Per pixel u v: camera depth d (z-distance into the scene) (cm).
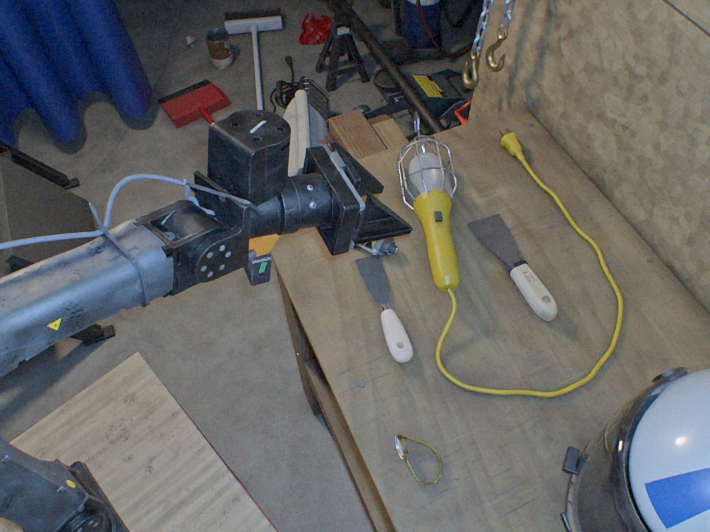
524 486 71.0
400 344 80.2
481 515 69.2
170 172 221.4
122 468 74.4
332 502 155.1
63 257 43.3
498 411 76.3
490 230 92.3
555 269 88.6
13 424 167.3
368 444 74.1
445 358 80.6
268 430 166.0
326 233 61.9
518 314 84.3
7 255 160.8
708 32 68.9
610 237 91.9
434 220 86.2
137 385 80.7
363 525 151.8
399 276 88.1
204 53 261.5
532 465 72.4
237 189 52.4
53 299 40.4
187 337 182.6
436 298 85.9
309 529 151.4
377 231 63.0
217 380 174.5
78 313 42.2
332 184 57.4
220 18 276.3
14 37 182.2
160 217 48.9
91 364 177.7
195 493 72.6
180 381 174.4
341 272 88.6
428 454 73.3
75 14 189.3
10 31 180.2
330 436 164.9
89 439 76.5
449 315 84.3
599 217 94.1
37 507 52.3
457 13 277.0
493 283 87.3
